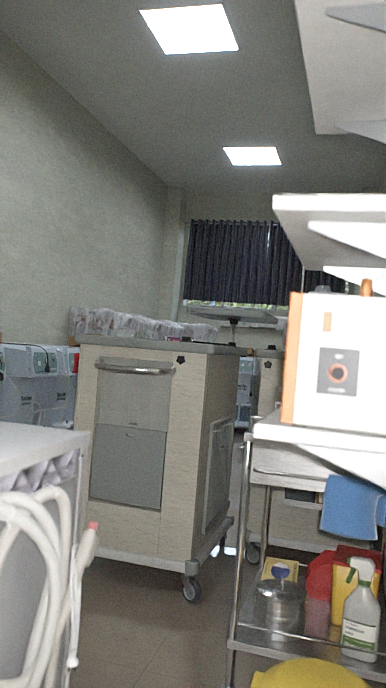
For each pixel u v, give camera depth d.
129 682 1.840
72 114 5.321
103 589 2.506
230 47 4.184
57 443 1.168
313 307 0.892
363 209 0.863
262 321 3.115
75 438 1.252
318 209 0.881
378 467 0.923
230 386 2.980
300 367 0.896
